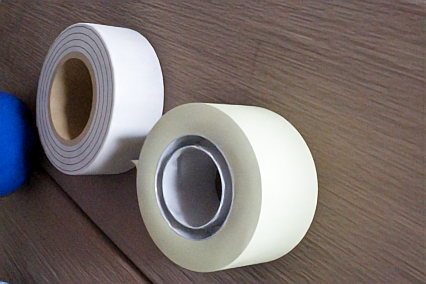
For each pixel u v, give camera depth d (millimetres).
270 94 155
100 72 191
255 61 159
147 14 205
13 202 315
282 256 150
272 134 139
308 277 143
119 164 202
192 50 183
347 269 133
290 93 149
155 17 200
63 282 262
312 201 140
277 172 133
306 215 140
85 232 243
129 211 212
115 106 183
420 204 118
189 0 184
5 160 258
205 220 159
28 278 298
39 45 287
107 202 226
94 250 236
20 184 273
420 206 118
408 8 121
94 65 194
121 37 196
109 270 226
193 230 159
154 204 164
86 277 242
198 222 156
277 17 153
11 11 324
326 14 139
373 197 128
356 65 132
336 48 137
